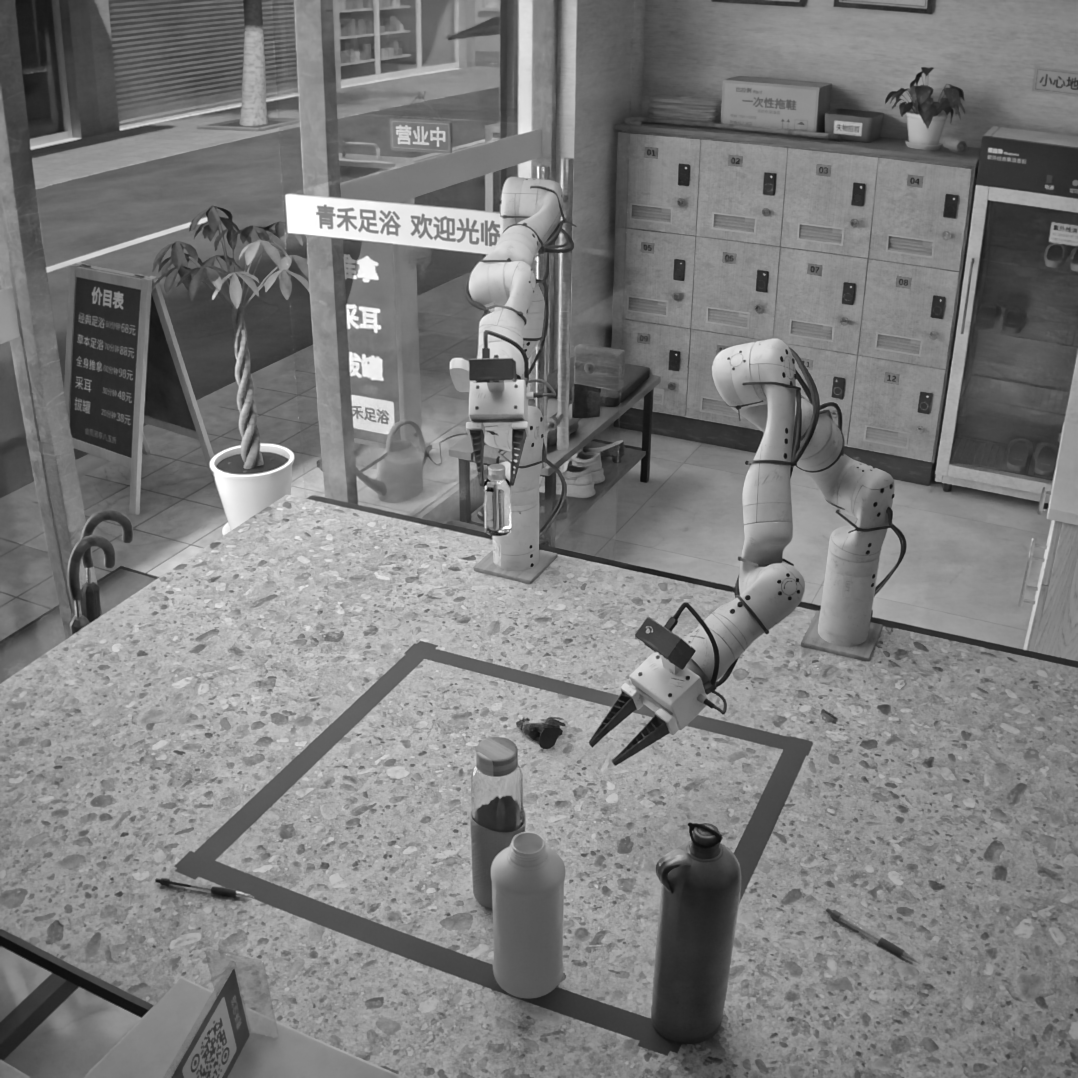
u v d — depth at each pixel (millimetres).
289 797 1742
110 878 1570
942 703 1979
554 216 2084
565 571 2384
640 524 4547
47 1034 2331
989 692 2008
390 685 2013
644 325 5116
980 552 4375
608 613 2239
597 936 1504
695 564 4264
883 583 2177
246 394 4205
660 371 5174
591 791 1770
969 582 4165
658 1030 1359
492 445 2276
